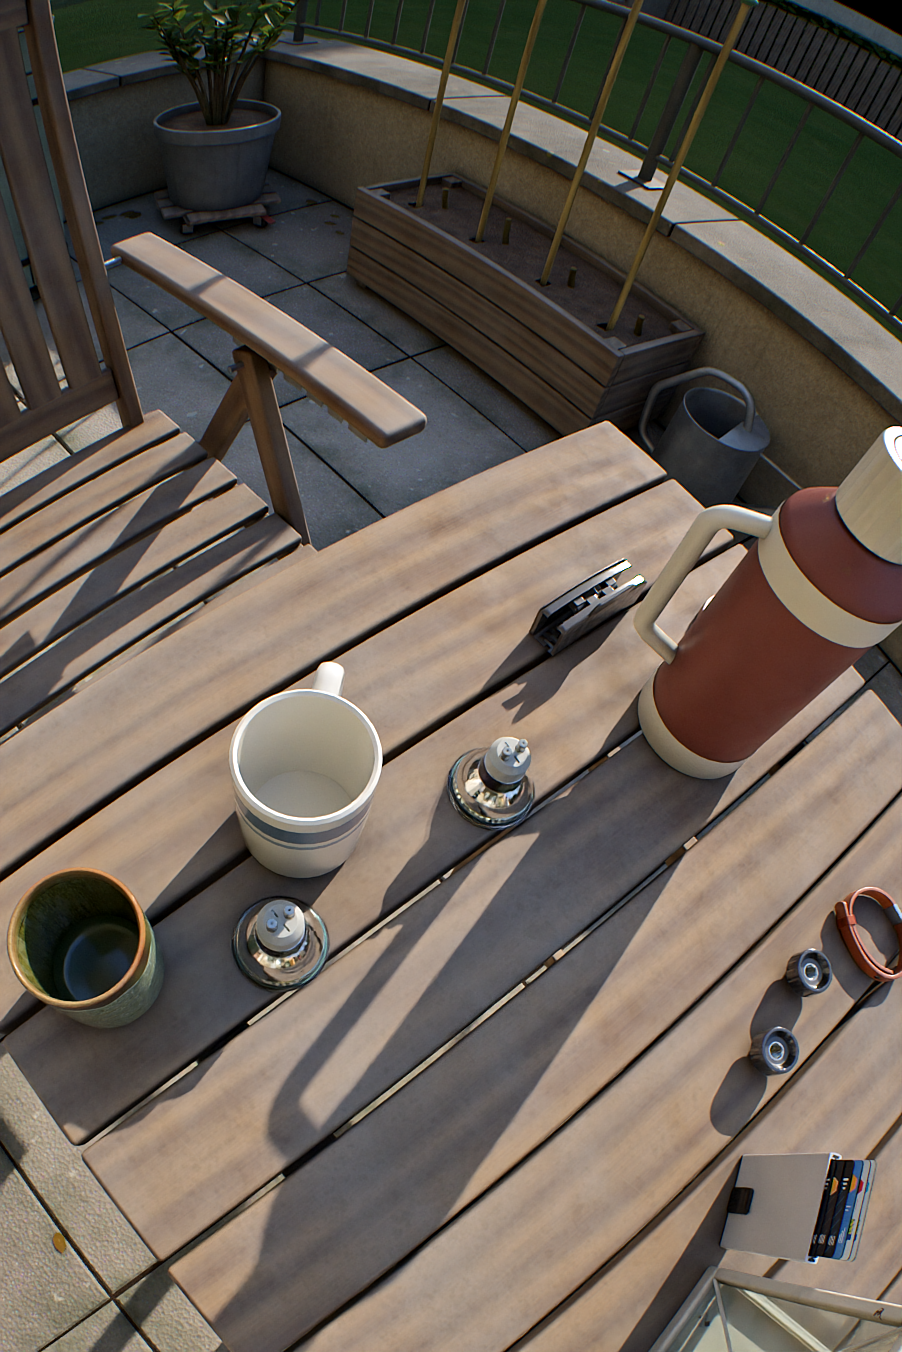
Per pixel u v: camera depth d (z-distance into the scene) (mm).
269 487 891
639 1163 498
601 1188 492
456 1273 472
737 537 1541
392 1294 466
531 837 538
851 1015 545
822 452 1316
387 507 1448
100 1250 1115
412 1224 476
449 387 1555
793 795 571
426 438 1504
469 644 567
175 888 505
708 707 488
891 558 331
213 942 501
